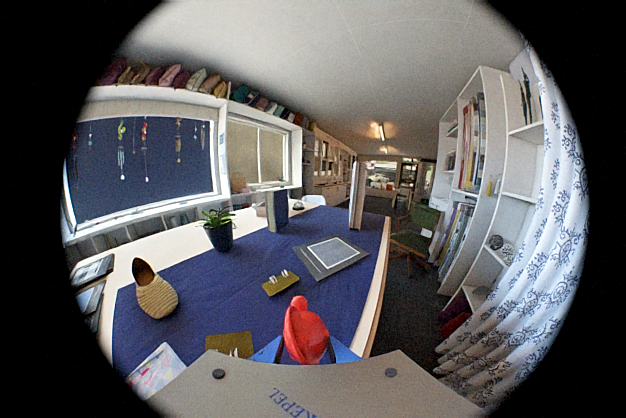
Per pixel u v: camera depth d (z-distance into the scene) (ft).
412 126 7.617
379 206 15.365
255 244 1.362
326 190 11.652
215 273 0.859
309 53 2.696
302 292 0.819
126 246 0.715
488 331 0.796
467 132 2.932
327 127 10.131
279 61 2.953
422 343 1.952
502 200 1.501
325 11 1.234
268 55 2.597
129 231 1.724
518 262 0.730
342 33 1.892
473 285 2.060
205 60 1.980
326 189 11.616
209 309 0.558
